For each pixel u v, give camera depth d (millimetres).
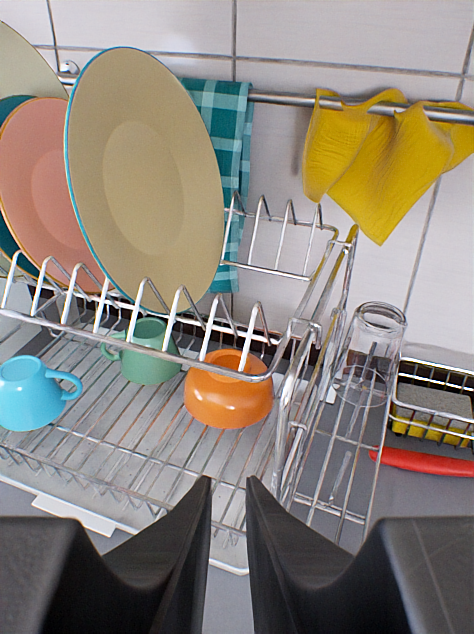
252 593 115
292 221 544
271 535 85
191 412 589
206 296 777
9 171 403
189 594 84
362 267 652
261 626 95
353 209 576
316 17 511
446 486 571
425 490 566
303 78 549
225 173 580
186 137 484
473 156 530
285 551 77
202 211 507
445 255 602
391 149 512
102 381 704
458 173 545
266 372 338
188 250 484
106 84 376
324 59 531
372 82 526
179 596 70
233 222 618
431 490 566
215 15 545
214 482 522
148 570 66
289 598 62
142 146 432
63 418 587
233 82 532
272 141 602
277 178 626
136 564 70
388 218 540
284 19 523
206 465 534
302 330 745
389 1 480
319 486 466
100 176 379
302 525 90
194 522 94
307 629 53
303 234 657
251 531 113
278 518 95
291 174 617
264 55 550
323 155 524
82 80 344
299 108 569
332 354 598
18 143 415
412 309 659
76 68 637
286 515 97
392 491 565
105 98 378
